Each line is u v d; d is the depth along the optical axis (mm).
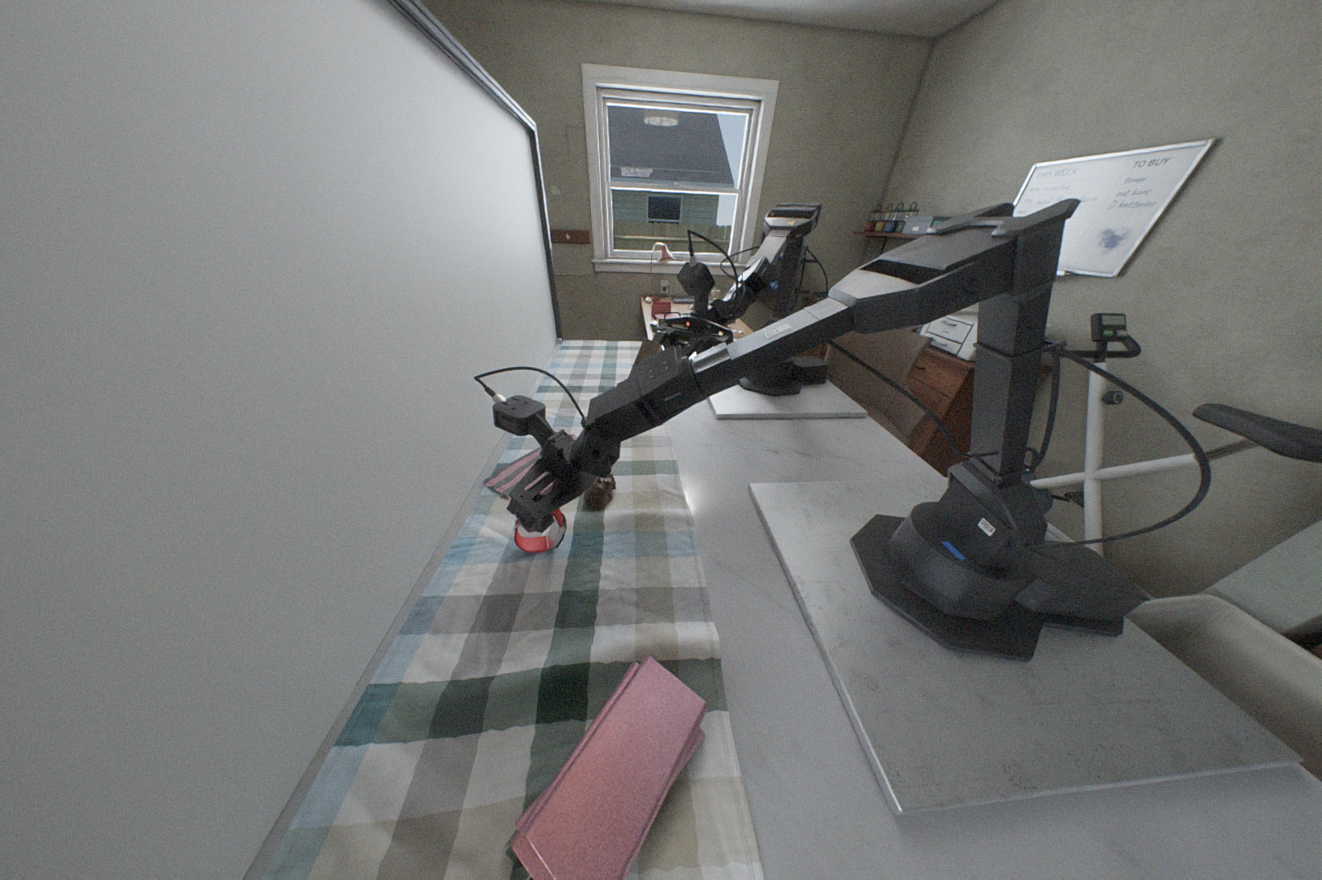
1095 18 1498
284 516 271
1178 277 1286
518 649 372
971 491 379
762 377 947
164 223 204
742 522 545
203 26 224
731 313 570
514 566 458
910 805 271
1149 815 282
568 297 2961
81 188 173
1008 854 262
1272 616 802
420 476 446
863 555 468
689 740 289
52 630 162
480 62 2138
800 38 2207
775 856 257
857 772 298
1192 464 1073
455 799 275
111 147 183
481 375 390
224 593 231
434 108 492
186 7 216
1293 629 784
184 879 208
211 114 228
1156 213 1326
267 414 260
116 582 183
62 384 166
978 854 261
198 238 220
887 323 242
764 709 335
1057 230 198
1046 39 1673
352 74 346
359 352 349
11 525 152
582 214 2633
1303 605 765
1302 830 278
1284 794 296
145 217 196
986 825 274
